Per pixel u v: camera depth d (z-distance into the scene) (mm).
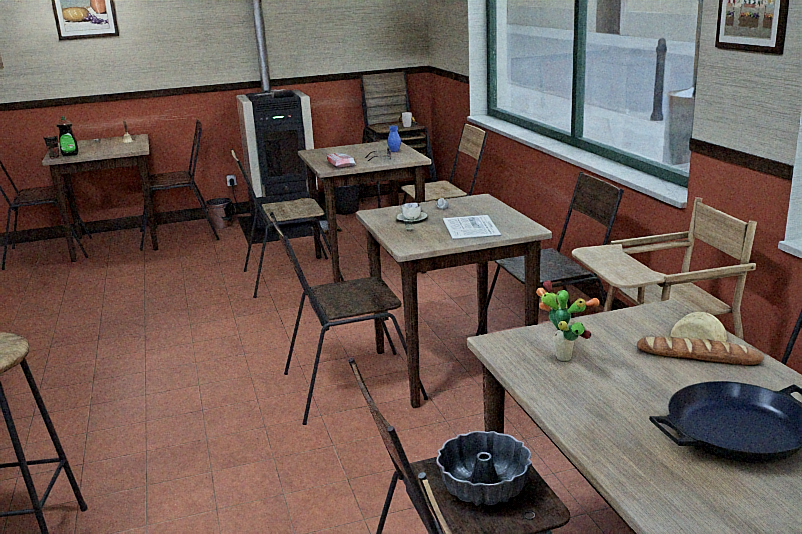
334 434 3313
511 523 2039
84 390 3790
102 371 3968
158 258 5566
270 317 4494
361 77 6314
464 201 3844
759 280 3174
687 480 1707
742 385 1983
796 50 2814
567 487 2897
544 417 1974
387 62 6479
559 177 4678
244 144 6011
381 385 3686
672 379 2119
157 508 2905
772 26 2878
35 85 5758
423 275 4989
